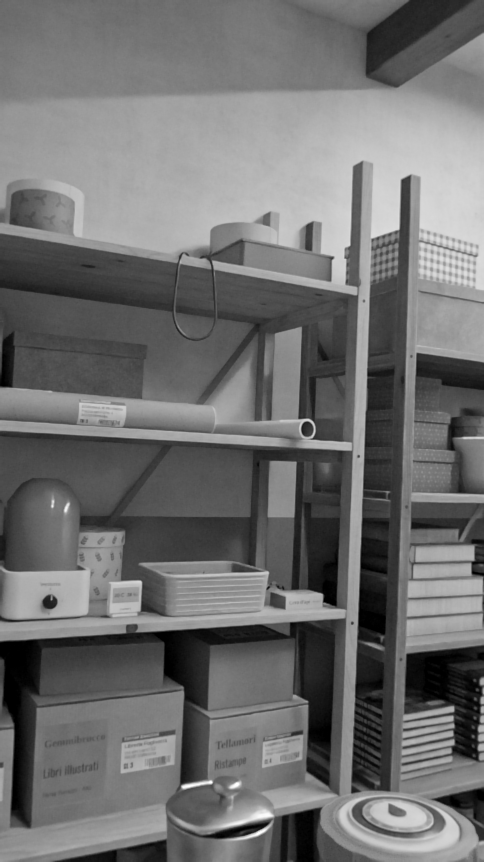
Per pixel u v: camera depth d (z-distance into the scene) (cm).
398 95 254.4
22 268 170.0
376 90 250.0
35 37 196.9
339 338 225.1
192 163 217.5
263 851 57.8
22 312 193.7
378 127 249.9
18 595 149.3
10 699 174.2
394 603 186.5
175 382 213.3
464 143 268.2
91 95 203.7
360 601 207.1
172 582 160.8
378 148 249.7
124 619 156.9
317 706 232.8
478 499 199.3
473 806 250.5
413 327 190.0
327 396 237.4
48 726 155.7
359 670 240.6
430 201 259.8
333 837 53.7
